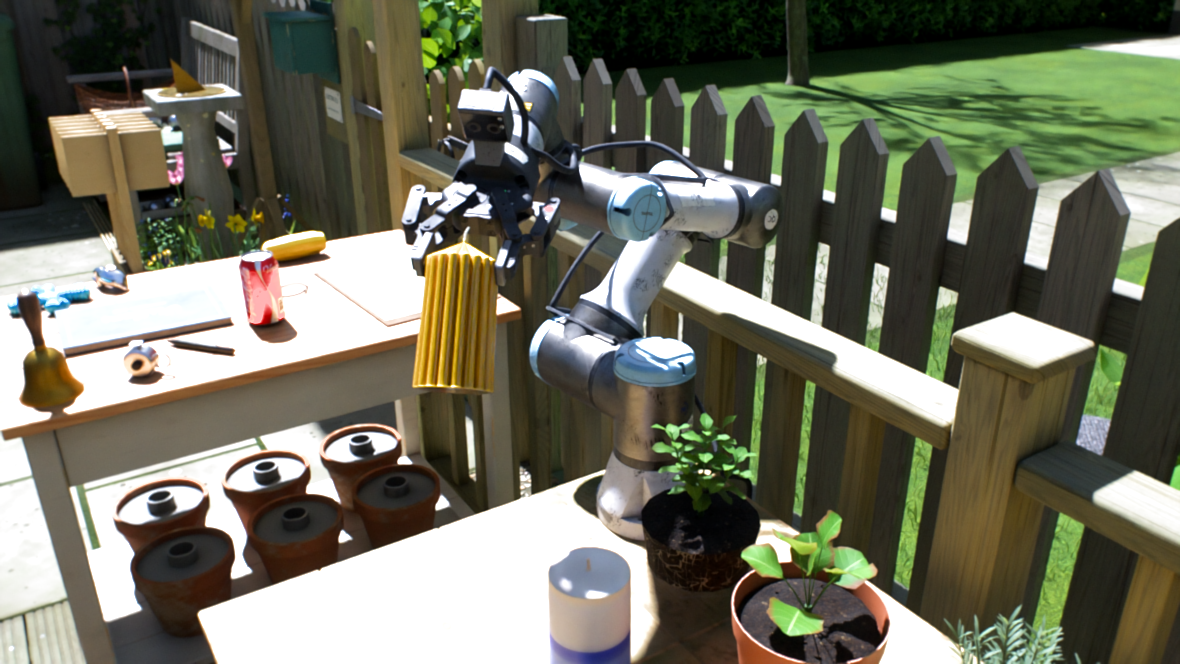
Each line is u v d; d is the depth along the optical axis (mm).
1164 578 813
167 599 1621
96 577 1832
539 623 935
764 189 1074
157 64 5289
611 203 921
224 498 2396
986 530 934
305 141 3734
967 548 960
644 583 992
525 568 1013
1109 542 1192
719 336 1261
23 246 4197
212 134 3414
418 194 853
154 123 4451
